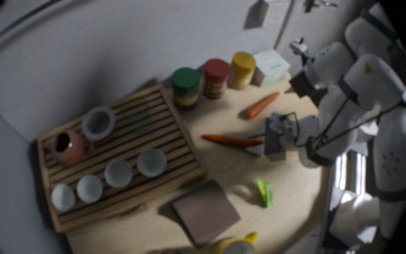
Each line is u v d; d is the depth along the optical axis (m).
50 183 0.426
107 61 0.455
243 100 0.636
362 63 0.223
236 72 0.590
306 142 0.390
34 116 0.447
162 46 0.502
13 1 0.189
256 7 0.509
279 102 0.644
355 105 0.261
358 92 0.244
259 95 0.651
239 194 0.501
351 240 0.356
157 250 0.425
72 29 0.331
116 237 0.430
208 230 0.449
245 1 0.475
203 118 0.597
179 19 0.450
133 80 0.556
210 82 0.564
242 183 0.514
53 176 0.429
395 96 0.183
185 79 0.525
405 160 0.136
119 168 0.446
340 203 0.439
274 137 0.474
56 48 0.343
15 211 0.297
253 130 0.589
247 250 0.392
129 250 0.418
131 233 0.439
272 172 0.531
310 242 1.052
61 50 0.355
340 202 0.442
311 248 1.030
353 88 0.252
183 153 0.484
